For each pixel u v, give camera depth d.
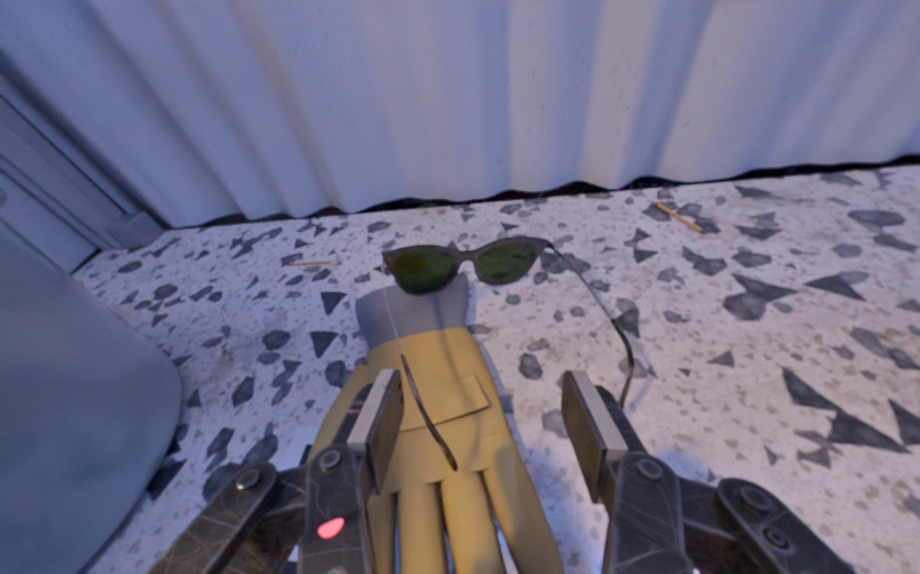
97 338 0.187
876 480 0.151
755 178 0.423
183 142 0.392
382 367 0.216
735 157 0.316
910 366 0.182
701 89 0.285
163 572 0.060
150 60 0.311
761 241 0.265
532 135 0.330
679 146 0.323
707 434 0.176
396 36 0.283
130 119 0.367
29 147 0.365
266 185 0.412
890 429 0.164
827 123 0.300
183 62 0.316
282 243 0.388
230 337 0.290
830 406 0.175
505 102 0.318
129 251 0.440
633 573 0.052
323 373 0.246
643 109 0.294
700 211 0.303
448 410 0.186
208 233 0.438
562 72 0.288
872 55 0.261
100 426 0.175
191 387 0.258
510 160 0.361
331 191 0.405
